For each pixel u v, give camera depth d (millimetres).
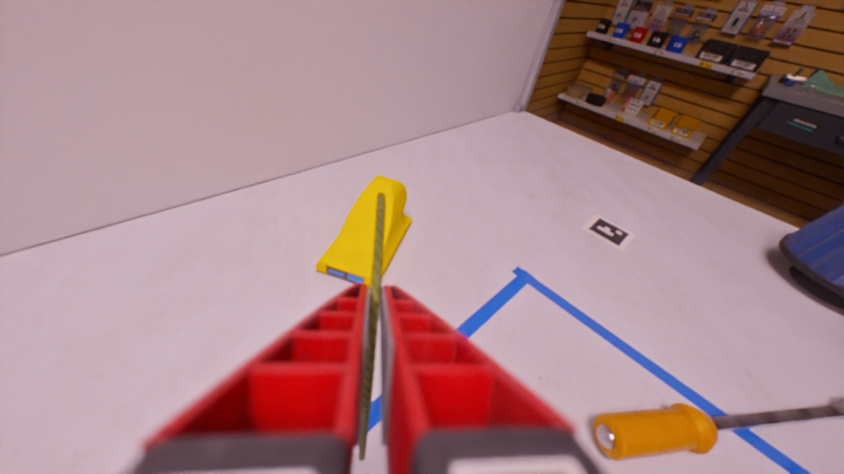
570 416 277
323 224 412
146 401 238
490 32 630
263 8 347
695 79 1991
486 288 372
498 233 454
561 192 571
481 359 57
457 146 648
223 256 349
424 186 517
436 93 616
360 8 422
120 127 319
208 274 329
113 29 281
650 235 510
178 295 306
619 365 323
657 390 308
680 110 2095
